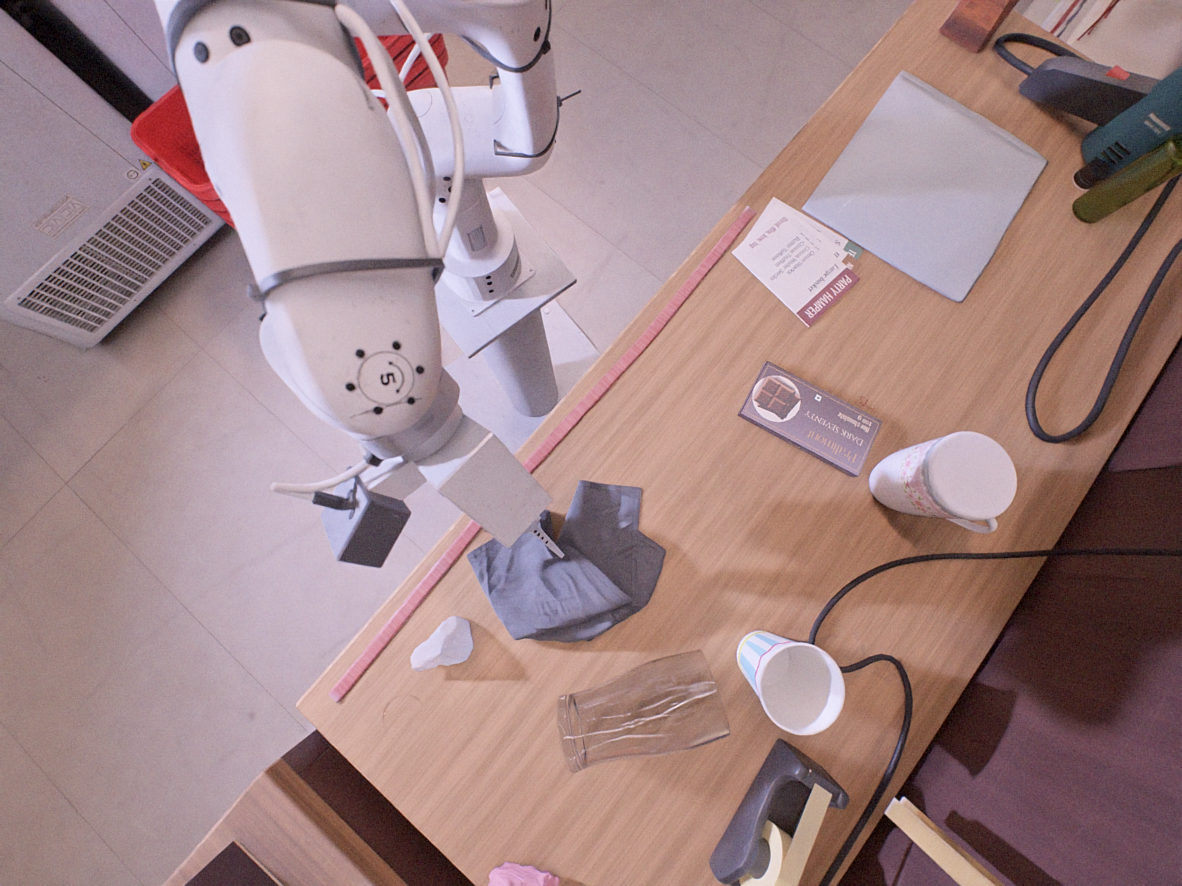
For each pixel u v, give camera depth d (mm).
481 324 674
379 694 473
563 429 522
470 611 488
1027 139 596
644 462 517
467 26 268
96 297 1383
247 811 408
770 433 522
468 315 676
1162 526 427
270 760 1225
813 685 427
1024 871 340
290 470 1363
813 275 555
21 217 1050
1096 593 437
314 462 1368
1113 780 333
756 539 503
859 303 553
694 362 538
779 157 588
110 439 1377
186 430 1383
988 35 596
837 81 1620
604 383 532
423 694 473
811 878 445
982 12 581
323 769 467
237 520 1337
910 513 461
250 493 1351
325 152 167
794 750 448
